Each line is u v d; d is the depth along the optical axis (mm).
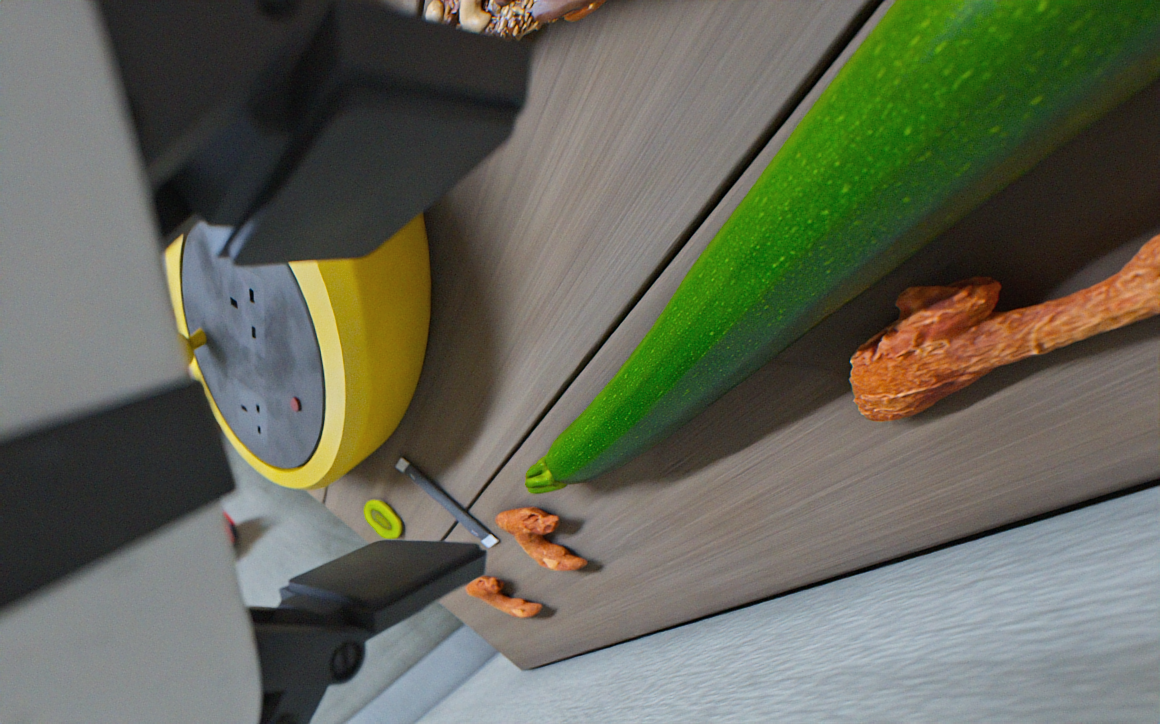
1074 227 92
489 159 163
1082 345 99
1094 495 110
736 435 158
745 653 167
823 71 105
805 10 100
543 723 248
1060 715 79
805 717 120
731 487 169
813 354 131
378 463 340
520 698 319
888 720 102
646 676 208
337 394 232
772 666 149
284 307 222
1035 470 114
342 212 59
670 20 114
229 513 1852
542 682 315
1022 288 101
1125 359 97
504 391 218
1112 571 95
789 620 165
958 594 119
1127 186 86
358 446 263
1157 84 79
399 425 294
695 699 164
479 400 233
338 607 74
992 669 95
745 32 107
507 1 124
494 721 315
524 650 345
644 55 121
